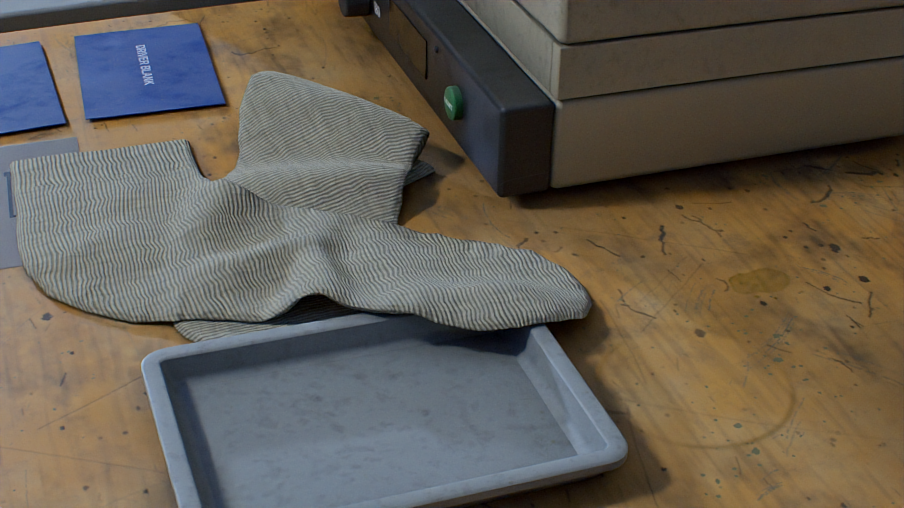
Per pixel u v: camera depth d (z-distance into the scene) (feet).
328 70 2.460
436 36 2.197
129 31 2.580
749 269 1.933
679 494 1.540
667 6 1.968
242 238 1.944
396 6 2.369
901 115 2.215
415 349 1.746
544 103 1.988
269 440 1.592
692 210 2.068
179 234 1.946
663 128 2.073
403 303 1.735
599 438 1.560
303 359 1.715
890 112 2.204
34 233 1.960
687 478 1.562
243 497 1.510
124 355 1.740
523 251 1.944
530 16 2.040
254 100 2.207
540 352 1.698
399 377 1.697
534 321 1.726
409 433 1.607
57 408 1.648
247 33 2.595
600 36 1.958
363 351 1.736
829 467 1.580
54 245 1.927
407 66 2.371
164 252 1.920
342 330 1.724
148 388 1.611
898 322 1.829
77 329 1.786
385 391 1.673
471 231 2.006
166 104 2.322
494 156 2.026
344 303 1.742
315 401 1.654
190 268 1.863
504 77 2.056
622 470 1.573
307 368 1.709
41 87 2.374
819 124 2.168
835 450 1.605
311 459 1.566
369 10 2.544
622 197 2.097
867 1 2.079
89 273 1.873
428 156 2.196
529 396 1.669
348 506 1.448
